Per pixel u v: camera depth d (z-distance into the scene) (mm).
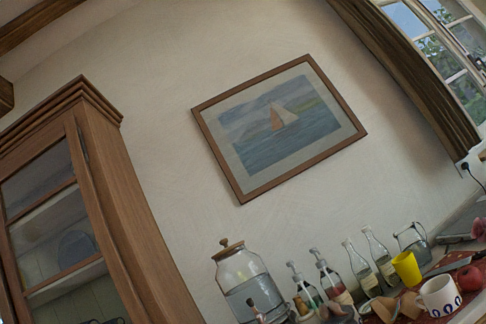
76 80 838
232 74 1233
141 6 1405
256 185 1084
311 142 1122
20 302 657
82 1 1104
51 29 1220
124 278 677
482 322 444
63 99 849
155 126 1179
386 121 1142
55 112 849
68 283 802
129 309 654
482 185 1012
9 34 1004
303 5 1344
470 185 1043
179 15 1360
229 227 1051
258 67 1238
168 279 850
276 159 1109
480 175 1053
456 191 1041
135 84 1247
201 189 1095
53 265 1001
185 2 1388
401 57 1099
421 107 1040
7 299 662
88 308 950
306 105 1169
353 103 1170
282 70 1214
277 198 1073
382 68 1218
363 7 1181
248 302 683
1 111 1226
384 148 1109
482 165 1065
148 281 702
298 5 1345
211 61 1259
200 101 1202
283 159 1108
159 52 1293
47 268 997
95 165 791
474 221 729
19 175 941
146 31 1341
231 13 1343
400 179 1070
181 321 748
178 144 1151
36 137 834
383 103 1166
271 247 1024
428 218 1019
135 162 1138
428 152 1095
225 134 1147
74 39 1375
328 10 1330
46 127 842
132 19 1378
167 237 1048
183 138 1157
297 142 1125
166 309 704
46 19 1064
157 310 672
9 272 683
